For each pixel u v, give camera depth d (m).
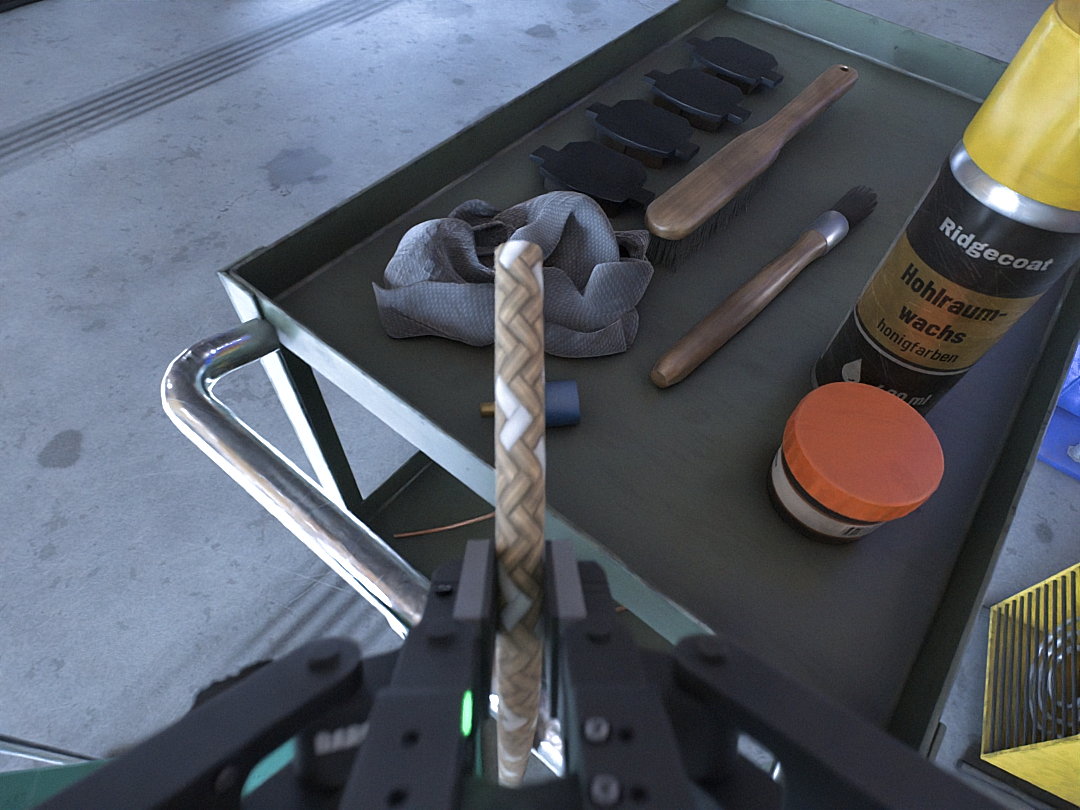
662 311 0.399
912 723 0.248
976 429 0.360
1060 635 1.022
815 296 0.415
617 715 0.083
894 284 0.294
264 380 1.287
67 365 1.279
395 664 0.109
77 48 1.977
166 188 1.615
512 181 0.467
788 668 0.278
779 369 0.377
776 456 0.317
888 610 0.296
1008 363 0.391
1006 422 0.364
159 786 0.077
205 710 0.090
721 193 0.412
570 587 0.128
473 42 2.149
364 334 0.374
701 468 0.334
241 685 0.095
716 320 0.371
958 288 0.269
